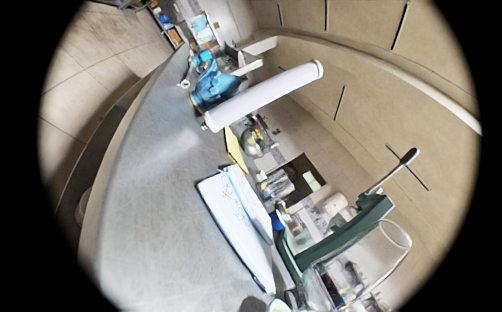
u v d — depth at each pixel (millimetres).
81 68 448
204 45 3380
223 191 168
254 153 644
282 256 225
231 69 2164
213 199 127
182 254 62
